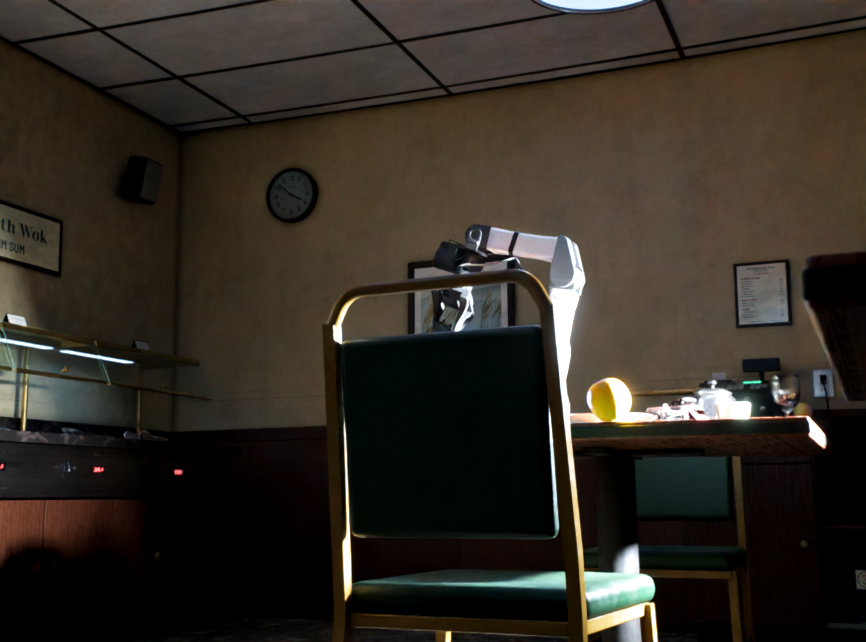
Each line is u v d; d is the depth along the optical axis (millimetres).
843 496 4986
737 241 5343
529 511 1682
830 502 5001
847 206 5187
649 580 2001
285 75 5729
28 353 5214
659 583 5244
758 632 4671
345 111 6233
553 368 1665
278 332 6190
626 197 5572
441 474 1744
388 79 5781
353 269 6075
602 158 5646
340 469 1824
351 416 1812
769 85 5396
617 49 5440
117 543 4847
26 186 5396
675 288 5417
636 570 2524
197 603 5373
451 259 2777
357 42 5325
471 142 5925
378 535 1796
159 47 5395
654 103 5589
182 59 5535
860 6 5047
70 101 5735
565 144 5730
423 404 1757
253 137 6431
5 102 5313
